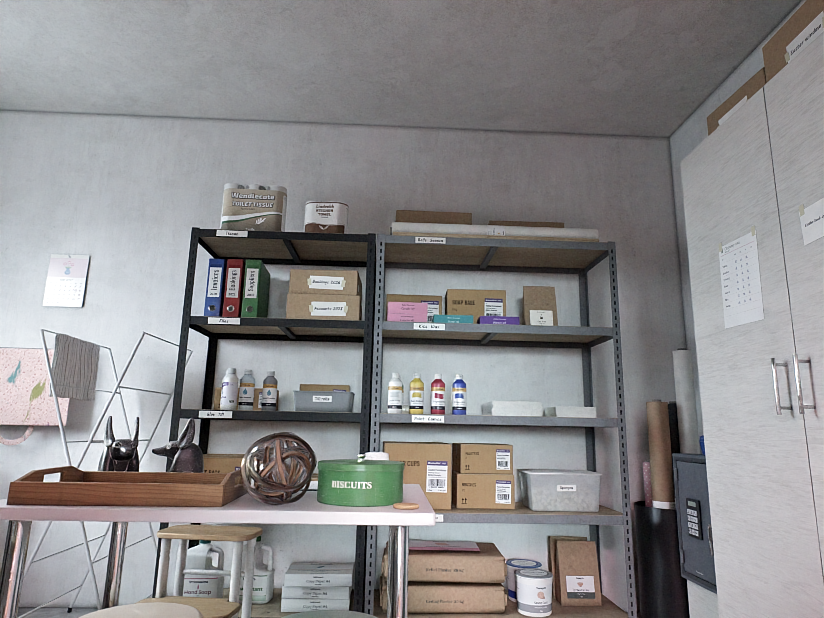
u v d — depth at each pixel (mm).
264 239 2863
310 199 3280
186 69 2894
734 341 1933
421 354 3120
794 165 1666
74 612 2712
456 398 2713
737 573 1880
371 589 2441
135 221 3205
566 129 3395
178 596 2203
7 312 3067
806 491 1582
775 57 1919
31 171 3240
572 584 2671
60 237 3167
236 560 2190
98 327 3072
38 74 2961
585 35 2587
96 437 2953
